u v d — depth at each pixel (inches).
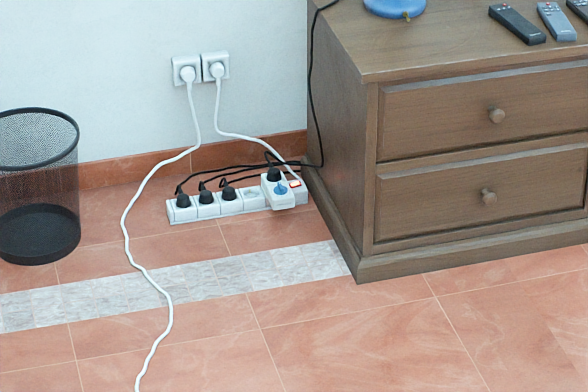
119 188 131.09
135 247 123.08
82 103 126.10
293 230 125.23
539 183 118.63
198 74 126.37
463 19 114.16
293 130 134.26
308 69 125.78
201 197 125.98
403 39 111.05
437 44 110.33
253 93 130.71
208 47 126.52
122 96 126.89
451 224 118.43
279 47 128.63
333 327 113.62
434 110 111.09
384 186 114.06
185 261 121.31
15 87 123.17
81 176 129.98
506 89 111.91
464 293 117.34
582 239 122.94
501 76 111.08
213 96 129.66
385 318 114.58
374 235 117.00
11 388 107.09
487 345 111.53
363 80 106.54
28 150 127.27
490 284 118.37
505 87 111.76
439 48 109.75
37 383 107.64
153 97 127.89
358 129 112.45
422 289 117.85
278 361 110.04
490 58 108.67
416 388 107.23
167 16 123.51
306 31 128.46
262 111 132.14
